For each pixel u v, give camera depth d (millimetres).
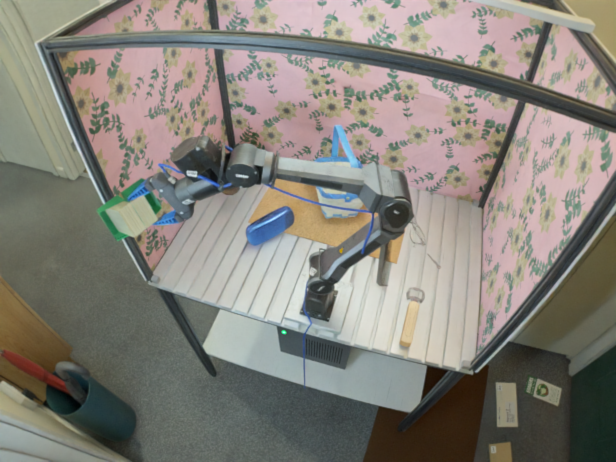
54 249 2136
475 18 792
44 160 2509
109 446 1442
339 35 952
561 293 1334
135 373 1674
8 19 1606
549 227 640
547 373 1639
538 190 732
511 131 981
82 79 626
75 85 613
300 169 647
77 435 1301
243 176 638
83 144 666
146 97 844
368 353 1519
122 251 2126
